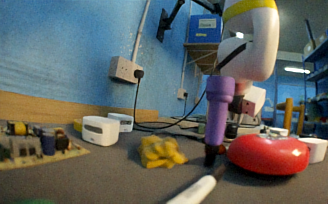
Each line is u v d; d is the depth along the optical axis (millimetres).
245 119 828
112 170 142
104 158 170
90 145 204
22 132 112
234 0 225
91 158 157
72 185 85
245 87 278
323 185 71
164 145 188
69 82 327
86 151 170
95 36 393
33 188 52
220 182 143
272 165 122
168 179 146
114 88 503
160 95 852
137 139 316
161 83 852
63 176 92
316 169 120
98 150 193
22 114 180
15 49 163
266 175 141
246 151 158
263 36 194
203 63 1530
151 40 708
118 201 87
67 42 304
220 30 1063
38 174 73
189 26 1176
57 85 291
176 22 989
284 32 2420
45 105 241
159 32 756
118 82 521
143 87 682
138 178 138
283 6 1697
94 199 79
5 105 138
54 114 265
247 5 203
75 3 293
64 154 134
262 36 195
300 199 69
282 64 4161
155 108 806
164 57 861
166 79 912
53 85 279
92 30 377
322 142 143
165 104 925
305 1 1302
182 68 1176
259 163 134
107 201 83
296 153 117
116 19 465
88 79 391
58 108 276
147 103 725
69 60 320
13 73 167
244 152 159
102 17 403
